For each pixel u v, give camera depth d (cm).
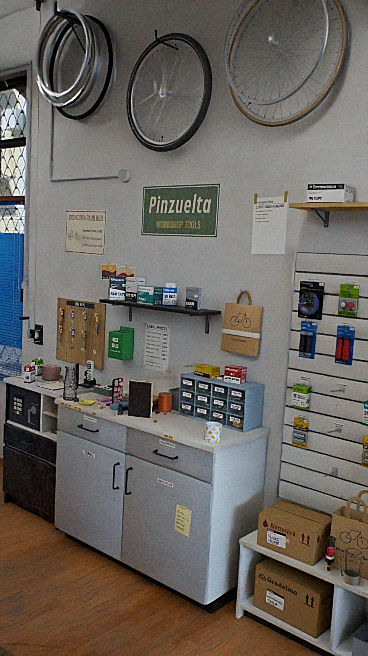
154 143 362.4
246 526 327.2
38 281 458.4
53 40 411.0
